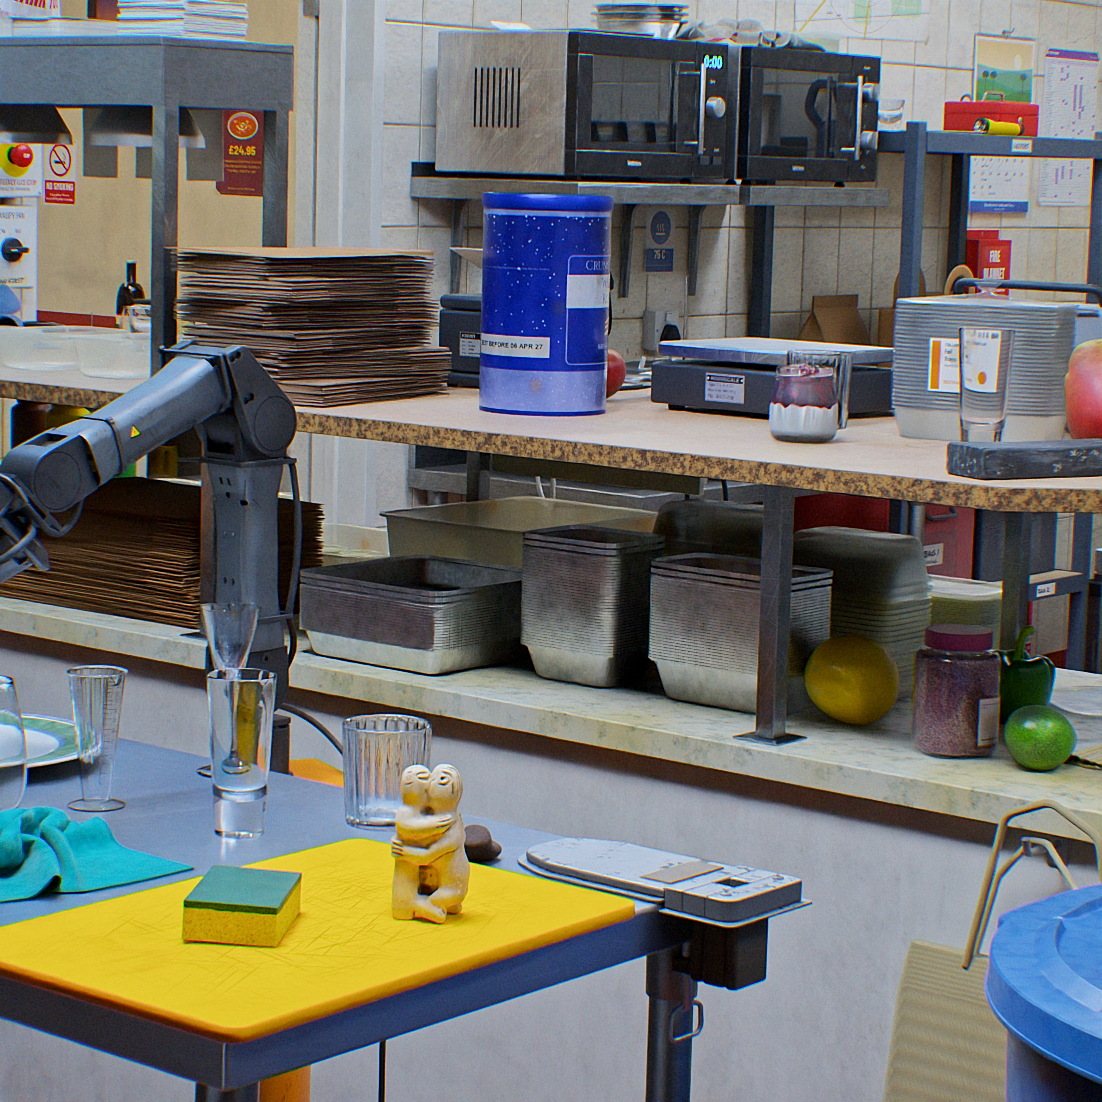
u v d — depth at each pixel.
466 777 3.339
